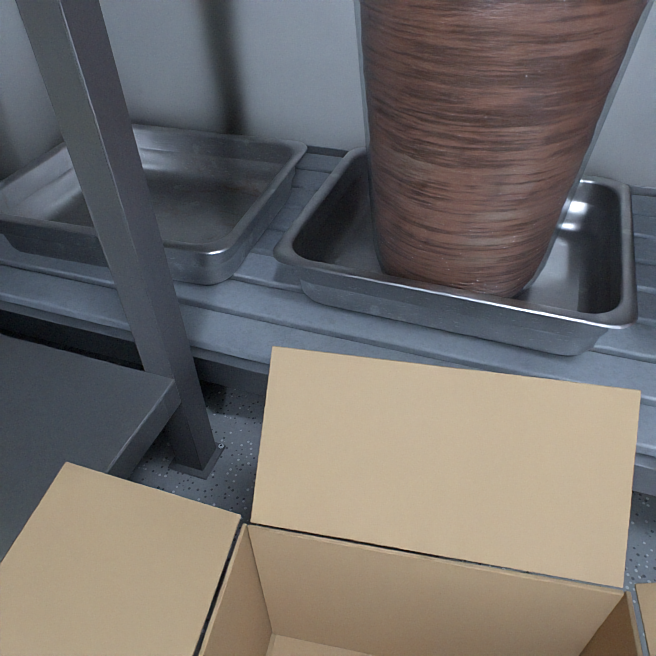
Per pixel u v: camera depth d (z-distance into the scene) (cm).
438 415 32.1
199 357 54.2
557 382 31.1
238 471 57.0
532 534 30.8
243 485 55.7
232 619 33.1
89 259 62.3
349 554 33.3
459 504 31.5
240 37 80.0
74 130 34.1
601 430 30.6
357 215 70.3
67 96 32.6
